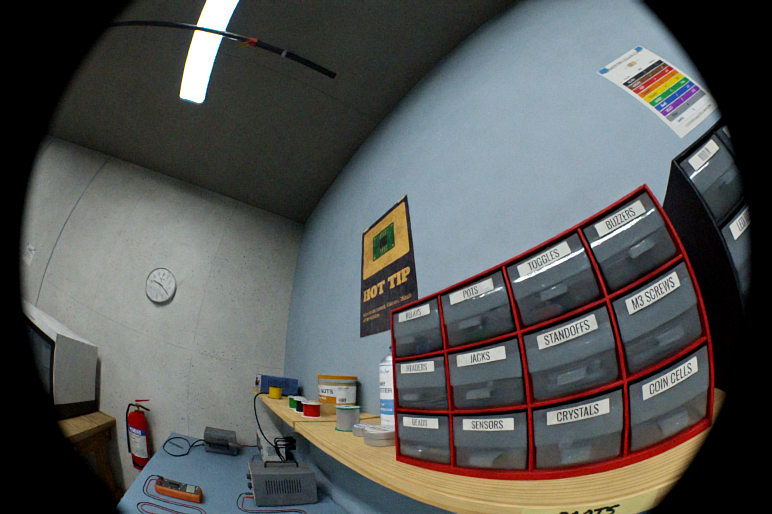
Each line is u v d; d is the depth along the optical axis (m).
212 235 1.453
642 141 0.170
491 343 0.186
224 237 1.520
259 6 0.472
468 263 0.469
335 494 0.541
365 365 0.657
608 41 0.161
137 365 0.708
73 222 0.473
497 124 0.485
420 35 0.746
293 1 0.504
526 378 0.138
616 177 0.226
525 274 0.168
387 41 0.783
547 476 0.082
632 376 0.071
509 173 0.431
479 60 0.605
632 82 0.151
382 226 0.816
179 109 0.841
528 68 0.408
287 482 0.484
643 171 0.177
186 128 0.989
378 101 1.114
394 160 0.908
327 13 0.608
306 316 1.249
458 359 0.193
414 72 0.949
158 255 1.085
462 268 0.479
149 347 0.827
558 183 0.328
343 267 0.998
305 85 0.974
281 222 1.934
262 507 0.364
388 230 0.774
